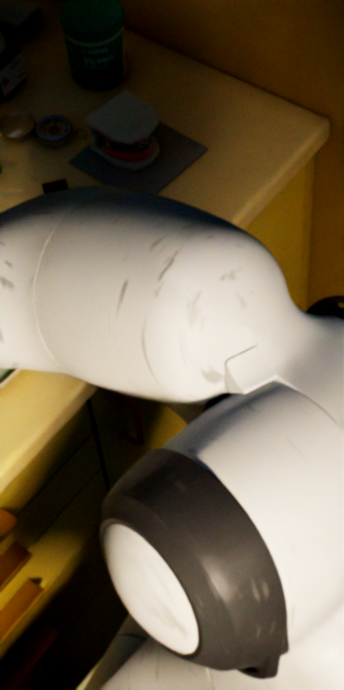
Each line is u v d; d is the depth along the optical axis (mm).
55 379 1229
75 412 1237
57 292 560
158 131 1455
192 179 1402
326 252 1667
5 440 1185
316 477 491
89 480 1409
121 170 1416
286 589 484
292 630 505
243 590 470
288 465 490
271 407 512
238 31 1456
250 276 524
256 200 1378
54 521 1378
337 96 1424
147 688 701
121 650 786
